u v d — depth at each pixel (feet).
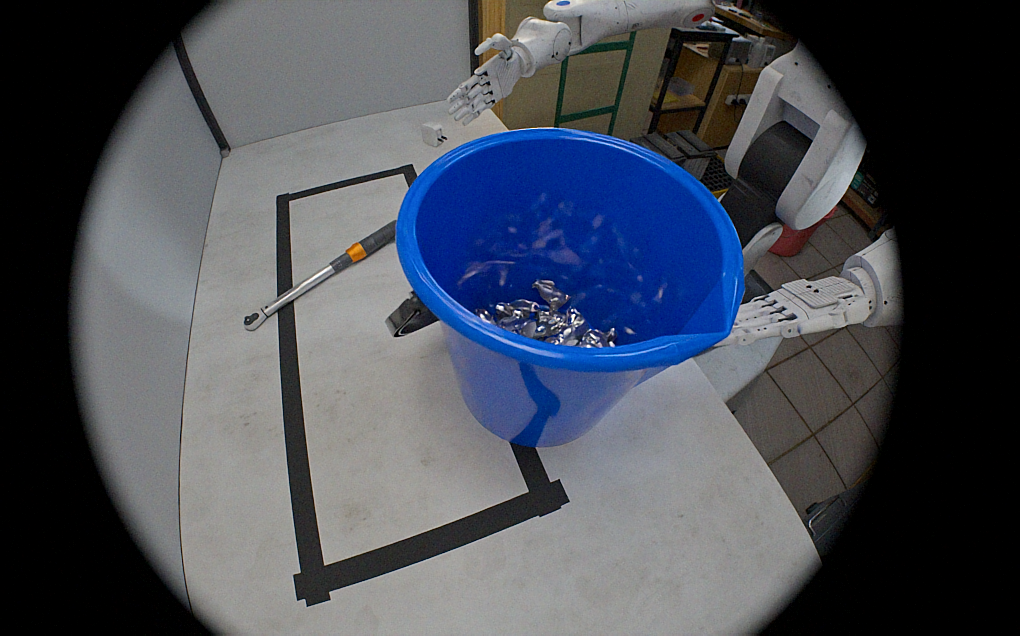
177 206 1.917
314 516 1.279
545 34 2.125
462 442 1.447
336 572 1.171
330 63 2.662
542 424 1.154
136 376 1.271
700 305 0.867
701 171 6.132
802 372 4.515
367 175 2.529
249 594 1.110
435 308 0.754
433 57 2.910
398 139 2.820
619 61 5.497
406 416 1.511
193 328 1.776
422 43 2.792
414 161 2.625
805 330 0.926
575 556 1.205
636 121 6.567
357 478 1.365
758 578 1.117
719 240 0.890
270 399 1.552
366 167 2.592
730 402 3.259
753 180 2.124
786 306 1.145
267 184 2.509
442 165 1.062
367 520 1.277
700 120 6.866
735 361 3.256
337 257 1.954
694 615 1.070
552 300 1.642
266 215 2.299
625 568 1.176
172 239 1.796
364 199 2.368
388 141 2.805
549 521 1.275
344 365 1.652
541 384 0.881
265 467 1.380
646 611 1.092
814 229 5.267
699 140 5.945
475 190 1.218
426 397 1.560
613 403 1.120
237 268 2.022
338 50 2.610
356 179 2.504
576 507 1.301
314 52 2.556
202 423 1.479
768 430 4.077
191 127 2.279
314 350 1.699
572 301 1.717
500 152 1.169
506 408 1.116
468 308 1.600
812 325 0.916
